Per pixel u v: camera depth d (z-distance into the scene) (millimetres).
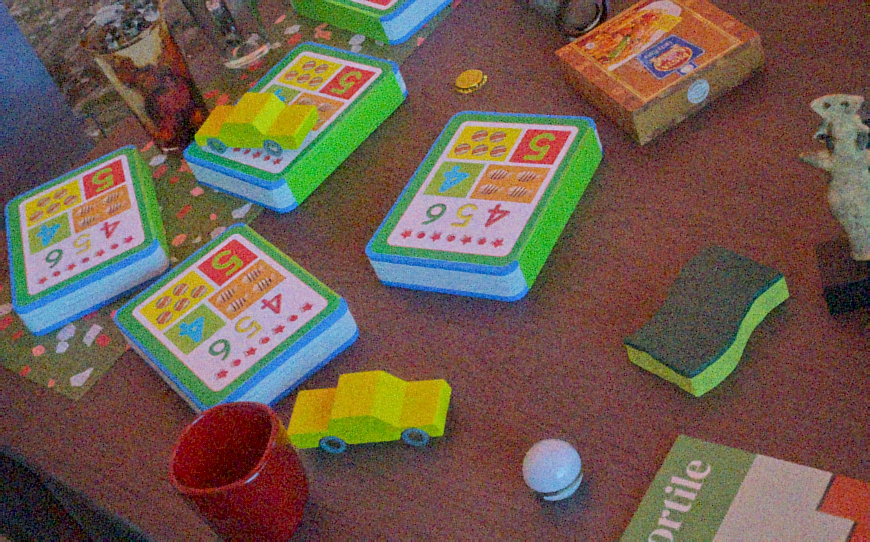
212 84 1490
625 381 1014
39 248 1313
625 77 1205
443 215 1158
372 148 1317
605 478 958
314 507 1025
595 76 1220
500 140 1204
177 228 1325
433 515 984
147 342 1164
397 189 1260
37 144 2682
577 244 1133
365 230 1234
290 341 1108
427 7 1431
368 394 1032
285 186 1271
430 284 1142
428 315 1130
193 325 1161
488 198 1154
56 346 1258
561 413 1012
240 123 1280
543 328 1078
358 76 1344
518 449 1002
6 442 1189
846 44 1200
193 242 1301
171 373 1128
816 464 911
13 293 1276
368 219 1243
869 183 931
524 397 1035
